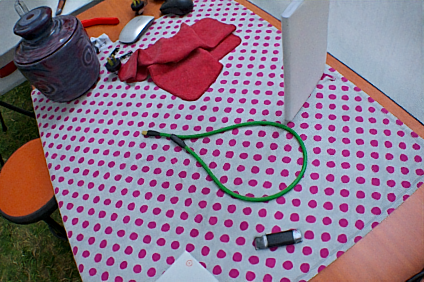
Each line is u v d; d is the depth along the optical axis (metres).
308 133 0.506
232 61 0.645
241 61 0.639
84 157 0.580
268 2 0.750
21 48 0.593
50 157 0.599
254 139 0.523
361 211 0.412
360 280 0.361
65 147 0.607
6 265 1.286
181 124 0.575
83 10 0.987
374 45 0.517
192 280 0.329
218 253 0.425
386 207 0.406
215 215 0.459
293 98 0.487
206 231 0.448
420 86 0.468
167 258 0.436
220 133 0.545
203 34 0.709
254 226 0.437
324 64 0.550
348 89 0.541
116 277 0.433
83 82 0.657
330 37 0.617
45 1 1.086
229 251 0.423
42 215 0.888
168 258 0.435
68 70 0.611
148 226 0.471
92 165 0.565
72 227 0.496
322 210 0.427
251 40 0.673
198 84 0.621
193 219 0.463
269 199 0.451
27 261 1.279
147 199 0.500
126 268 0.438
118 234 0.473
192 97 0.605
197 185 0.496
